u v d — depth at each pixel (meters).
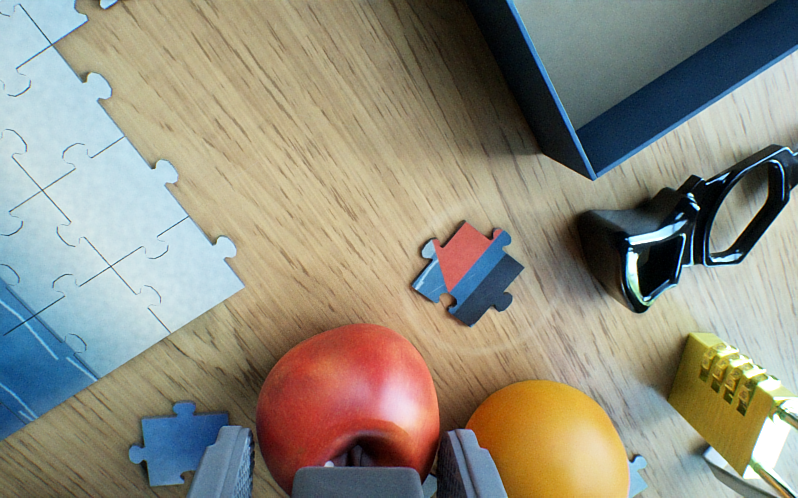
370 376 0.206
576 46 0.225
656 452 0.309
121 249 0.223
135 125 0.211
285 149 0.222
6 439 0.245
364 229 0.239
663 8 0.226
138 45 0.202
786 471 0.331
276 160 0.223
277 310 0.245
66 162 0.209
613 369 0.285
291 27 0.208
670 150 0.249
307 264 0.240
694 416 0.278
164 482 0.262
